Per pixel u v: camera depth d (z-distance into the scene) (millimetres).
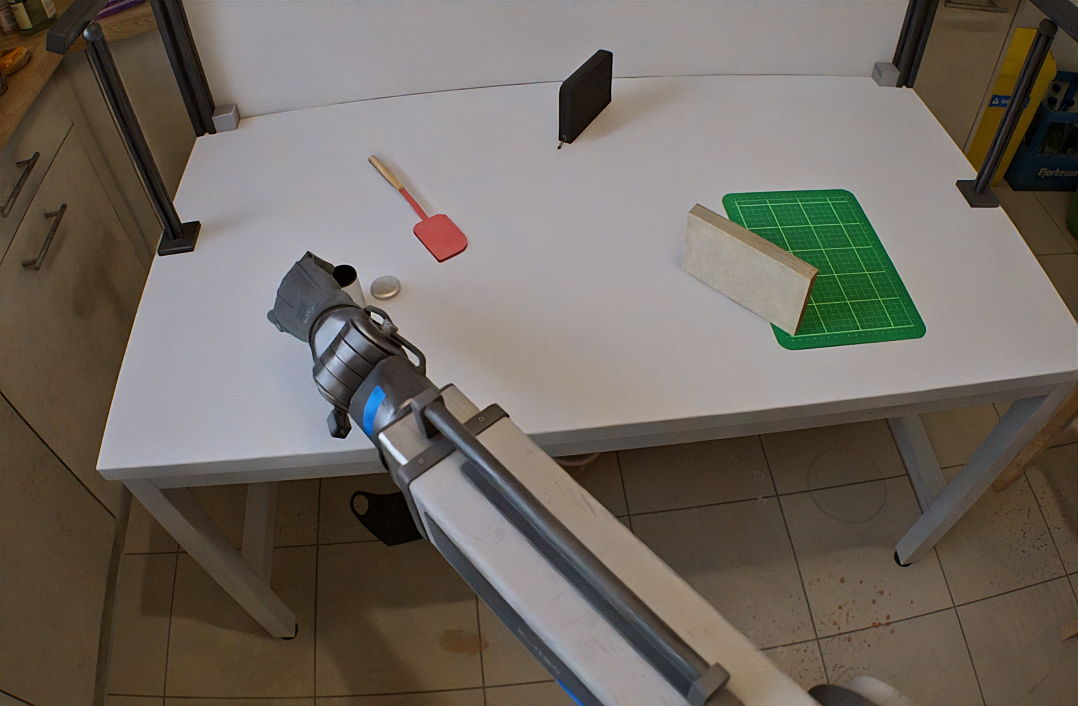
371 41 1177
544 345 916
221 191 1132
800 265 835
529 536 491
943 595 1391
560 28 1194
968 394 878
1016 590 1378
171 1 1017
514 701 1322
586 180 1104
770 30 1215
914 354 889
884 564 1446
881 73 1253
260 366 911
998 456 1069
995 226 1036
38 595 1064
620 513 1552
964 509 1227
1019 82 902
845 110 1221
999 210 1060
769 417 865
